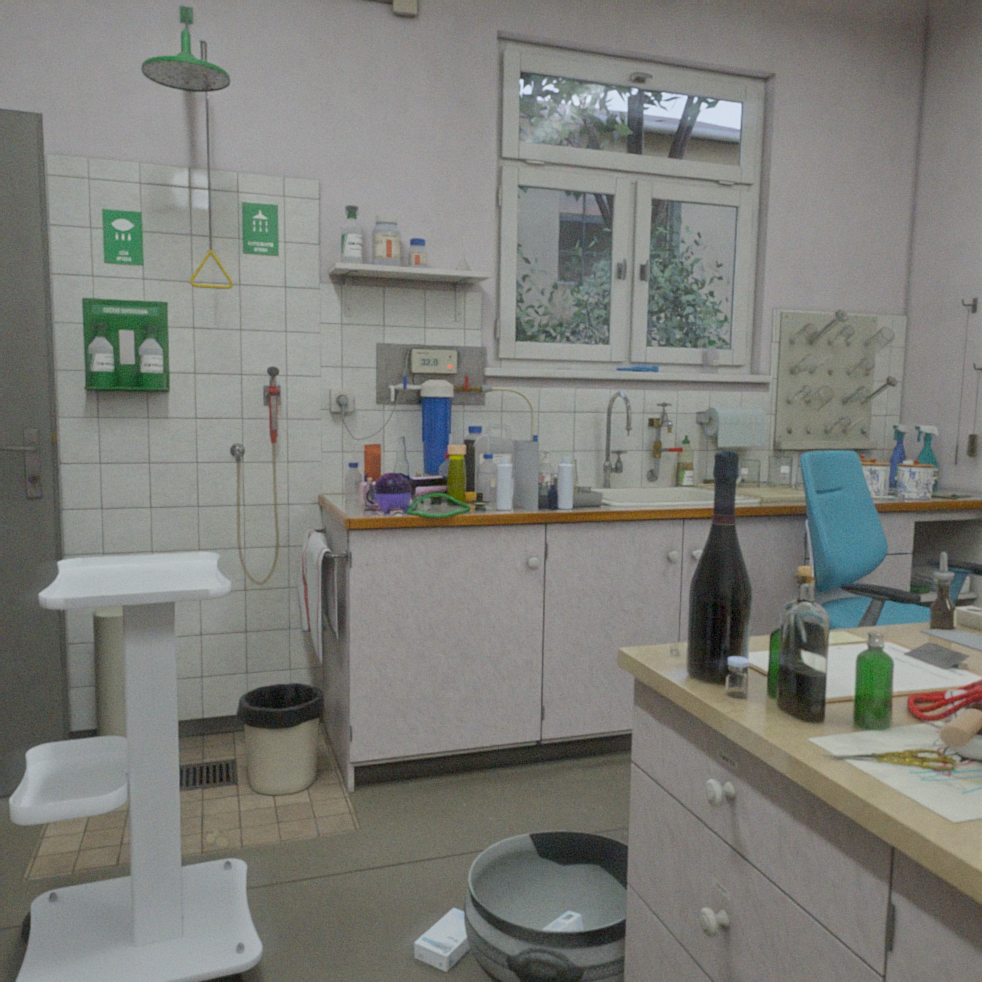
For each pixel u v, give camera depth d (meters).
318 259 2.994
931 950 0.816
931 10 3.629
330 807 2.526
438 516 2.545
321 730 3.111
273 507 3.041
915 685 1.211
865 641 1.437
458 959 1.846
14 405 2.454
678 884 1.258
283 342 2.989
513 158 3.235
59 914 1.851
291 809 2.512
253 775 2.610
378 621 2.569
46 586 2.535
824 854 0.955
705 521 2.888
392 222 2.944
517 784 2.693
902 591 2.316
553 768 2.815
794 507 2.969
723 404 3.572
